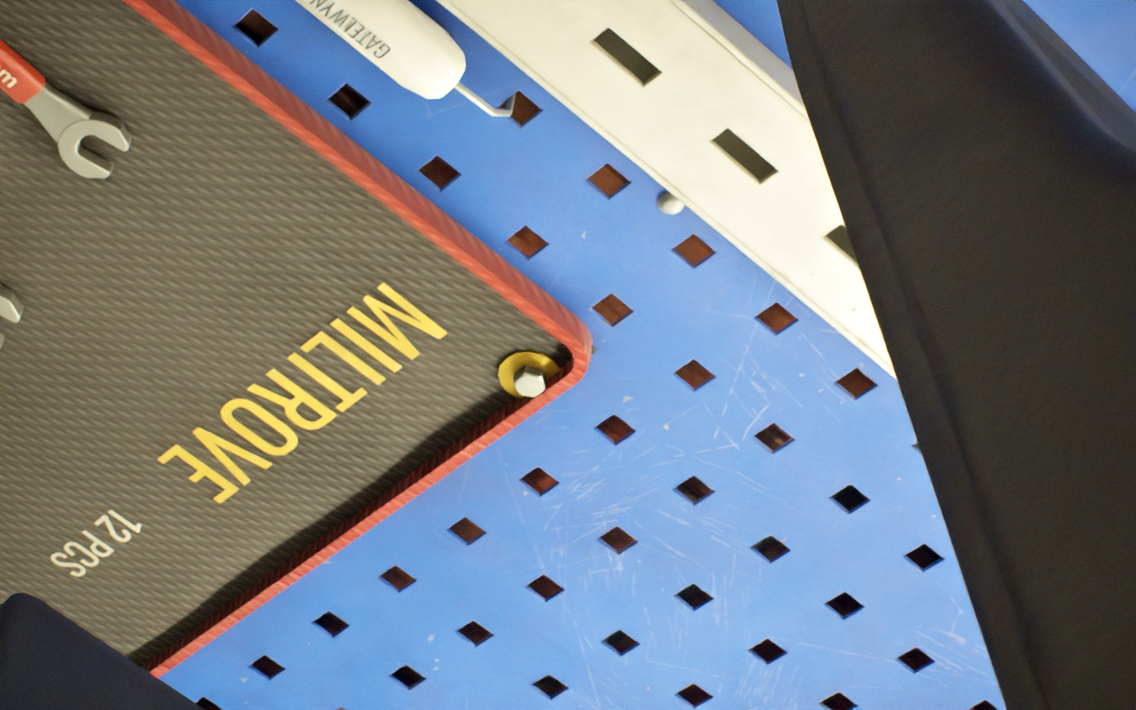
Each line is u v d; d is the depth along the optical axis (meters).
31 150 0.906
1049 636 0.056
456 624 1.040
